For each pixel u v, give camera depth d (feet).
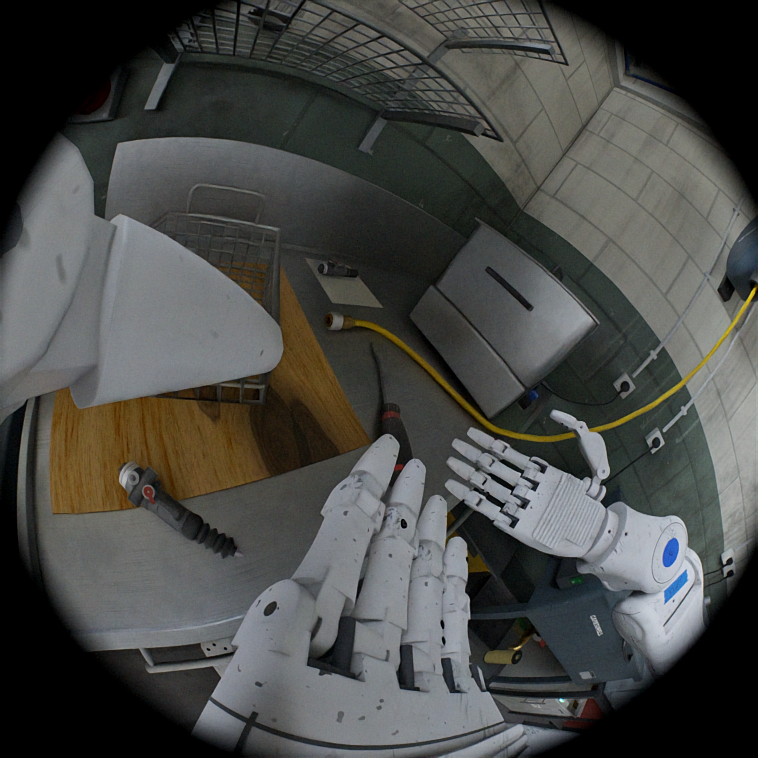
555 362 1.023
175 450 0.480
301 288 1.311
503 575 3.161
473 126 0.638
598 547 0.380
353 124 1.045
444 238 2.325
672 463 1.323
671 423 1.380
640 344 1.736
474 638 1.810
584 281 2.167
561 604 0.959
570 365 2.468
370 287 1.783
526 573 2.836
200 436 0.550
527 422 1.579
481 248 1.195
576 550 0.423
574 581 1.042
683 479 1.115
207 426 0.580
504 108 1.113
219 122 0.608
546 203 2.255
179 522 0.341
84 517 0.169
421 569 0.213
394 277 2.232
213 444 0.560
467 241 1.256
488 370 1.276
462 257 1.292
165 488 0.403
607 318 2.028
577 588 0.988
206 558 0.362
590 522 0.448
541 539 0.481
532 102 1.008
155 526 0.328
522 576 2.878
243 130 0.752
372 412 0.972
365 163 1.363
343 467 0.748
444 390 1.347
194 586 0.291
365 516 0.195
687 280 1.014
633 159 0.948
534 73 0.608
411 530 0.242
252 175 1.006
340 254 1.878
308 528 0.561
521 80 0.744
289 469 0.642
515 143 1.541
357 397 0.985
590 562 0.393
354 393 0.991
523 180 2.062
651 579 0.166
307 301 1.254
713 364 0.833
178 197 0.811
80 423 0.287
